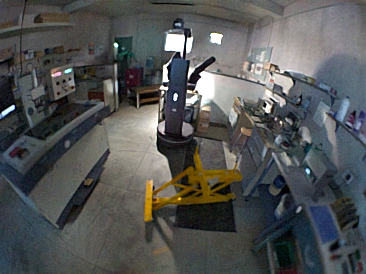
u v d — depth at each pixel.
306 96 1.337
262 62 2.593
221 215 1.406
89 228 1.048
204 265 0.958
